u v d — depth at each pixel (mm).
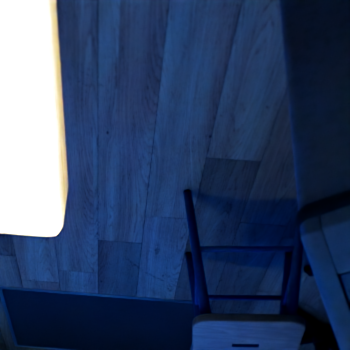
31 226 317
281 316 1690
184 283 2424
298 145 1060
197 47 1448
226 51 1451
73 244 2240
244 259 2237
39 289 2562
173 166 1823
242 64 1481
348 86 1045
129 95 1595
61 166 299
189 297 2521
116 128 1704
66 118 1685
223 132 1685
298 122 1083
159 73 1524
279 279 2340
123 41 1450
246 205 1960
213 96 1575
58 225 319
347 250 942
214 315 1717
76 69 1534
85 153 1804
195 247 1832
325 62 1104
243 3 1338
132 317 2715
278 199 1921
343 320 972
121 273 2395
